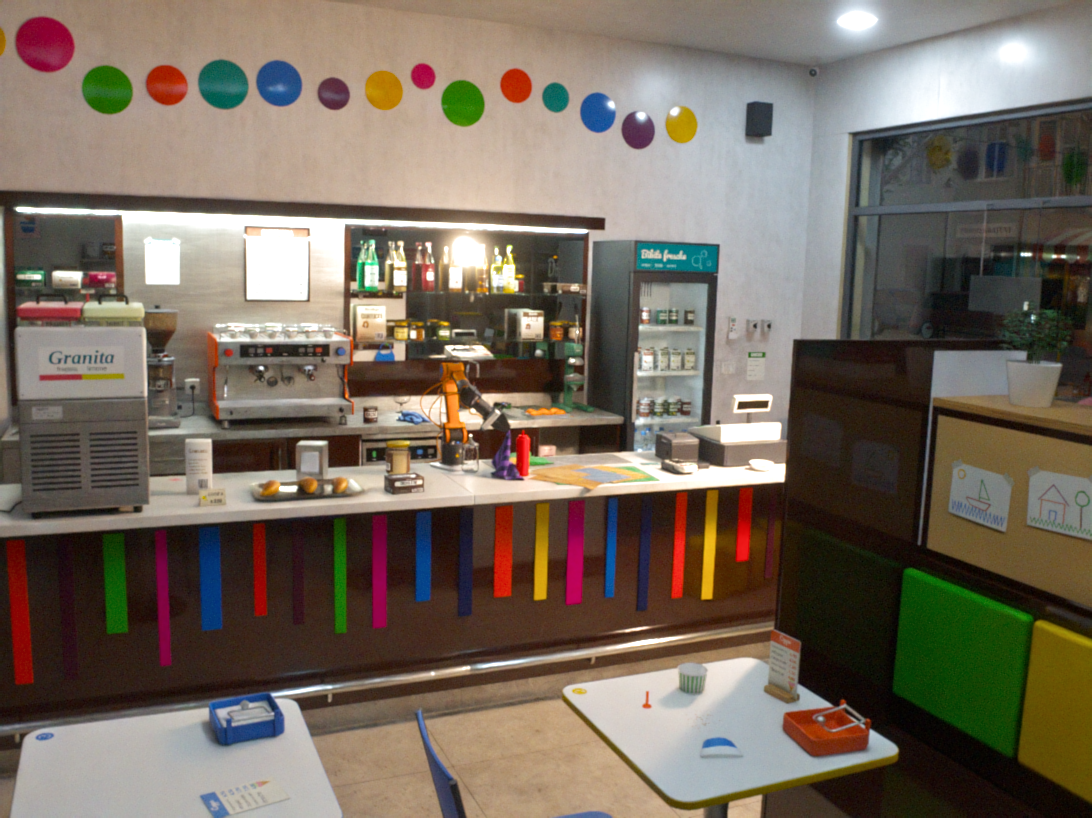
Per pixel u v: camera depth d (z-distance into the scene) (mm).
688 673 2533
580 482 4033
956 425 2813
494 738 3771
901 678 2936
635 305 5940
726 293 6866
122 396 3263
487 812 3251
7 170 5016
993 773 2668
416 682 3916
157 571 3454
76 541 3338
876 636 2945
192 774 2000
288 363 5239
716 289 6152
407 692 3907
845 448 2795
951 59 5764
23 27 4946
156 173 5309
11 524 3156
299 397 5464
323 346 5297
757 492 4454
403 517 3800
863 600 2903
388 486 3774
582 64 6206
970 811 2522
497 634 4030
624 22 5859
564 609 4139
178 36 5254
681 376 6504
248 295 5570
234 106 5415
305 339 5300
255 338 5246
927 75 5945
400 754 3621
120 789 1928
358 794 3333
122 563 3403
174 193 5360
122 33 5142
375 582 3784
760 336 7029
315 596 3703
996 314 25732
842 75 6653
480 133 6005
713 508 4363
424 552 3848
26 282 4986
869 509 2863
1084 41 4939
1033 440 2569
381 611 3810
